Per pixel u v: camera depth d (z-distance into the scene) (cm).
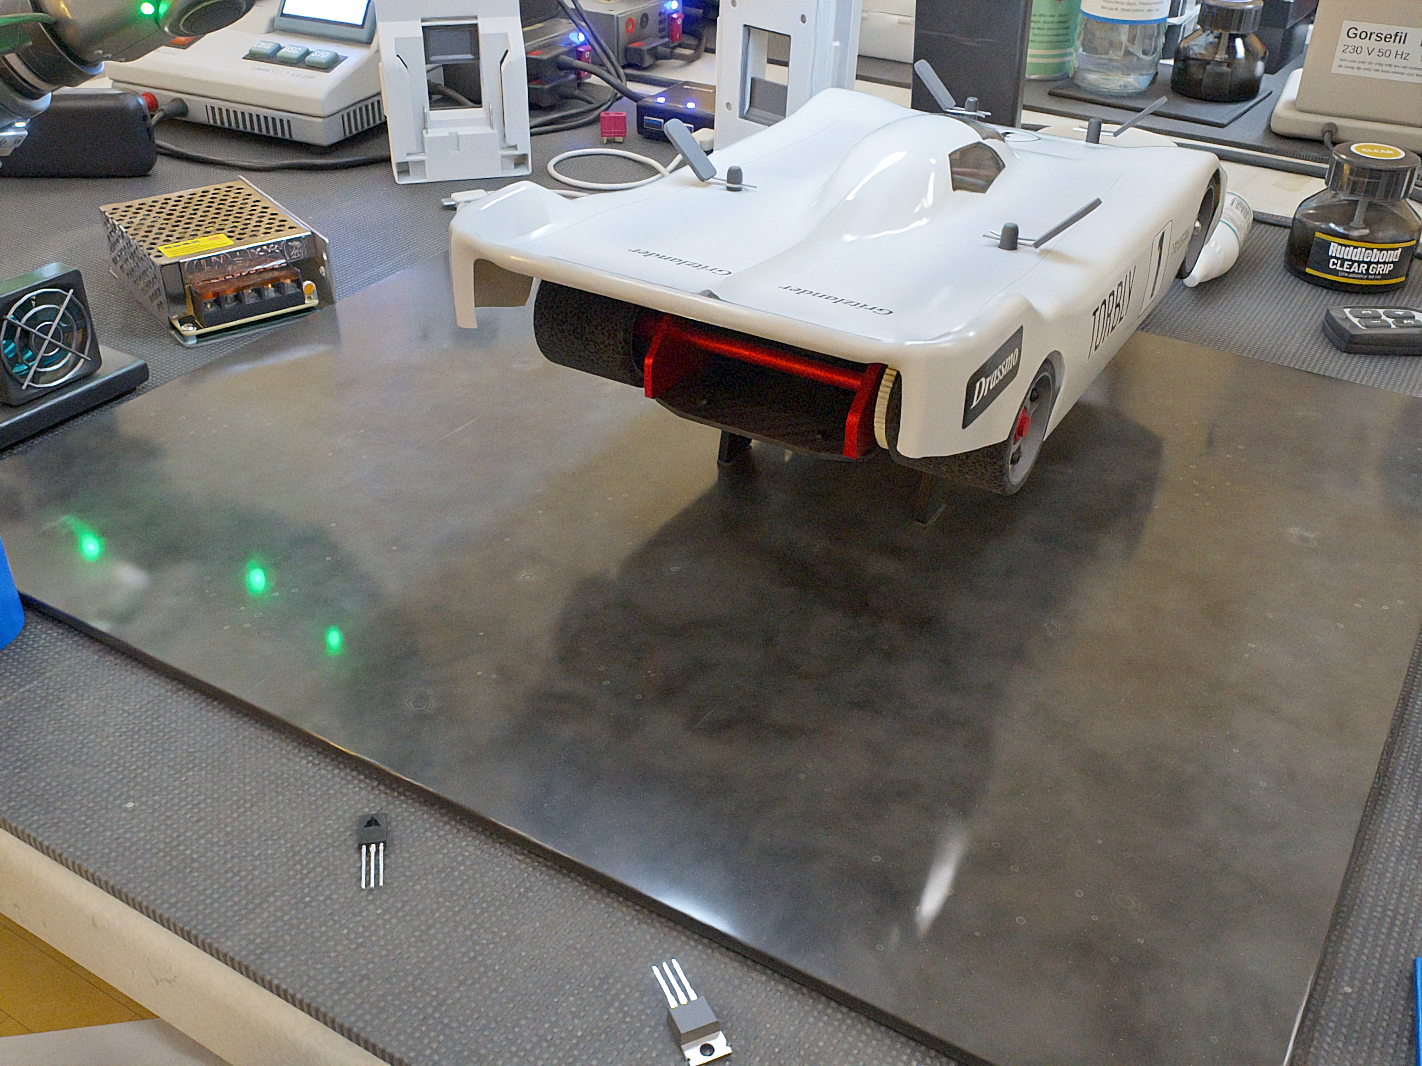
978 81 72.3
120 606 45.8
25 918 40.1
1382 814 39.5
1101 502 52.3
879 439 43.6
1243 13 95.3
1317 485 53.6
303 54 86.1
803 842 37.4
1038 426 43.9
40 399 56.1
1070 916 35.4
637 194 49.0
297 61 85.8
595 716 41.6
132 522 50.1
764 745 40.7
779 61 107.1
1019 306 37.5
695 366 48.8
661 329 46.3
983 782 39.5
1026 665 44.0
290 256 65.7
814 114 59.0
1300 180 86.7
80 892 37.3
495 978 34.3
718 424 45.7
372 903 36.2
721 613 46.0
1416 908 36.6
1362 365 63.9
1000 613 46.3
